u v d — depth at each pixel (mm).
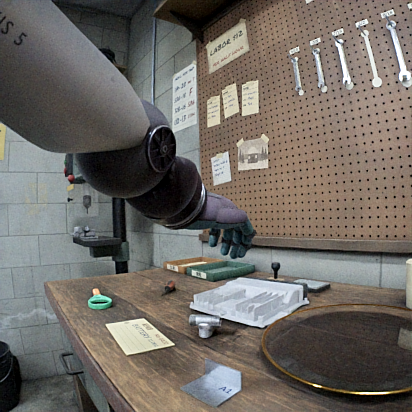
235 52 1090
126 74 2074
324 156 806
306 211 865
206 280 932
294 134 891
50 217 1724
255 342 448
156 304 687
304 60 832
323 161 810
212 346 444
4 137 1530
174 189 218
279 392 293
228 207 324
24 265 1598
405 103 588
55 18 106
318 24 769
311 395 276
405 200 610
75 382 846
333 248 777
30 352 1557
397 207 628
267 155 987
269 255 1009
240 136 1092
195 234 1366
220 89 1176
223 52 1149
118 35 2023
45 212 1704
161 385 324
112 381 329
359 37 664
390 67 606
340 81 738
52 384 1524
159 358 402
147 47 1793
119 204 1511
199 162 1331
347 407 242
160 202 231
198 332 507
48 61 108
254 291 655
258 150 1020
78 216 1844
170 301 712
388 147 641
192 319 485
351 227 740
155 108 195
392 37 570
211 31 1210
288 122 907
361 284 723
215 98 1202
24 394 1346
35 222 1660
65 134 139
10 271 1537
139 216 1860
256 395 293
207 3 1103
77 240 1418
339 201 771
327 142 795
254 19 991
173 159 204
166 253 1589
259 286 662
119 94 151
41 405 1275
